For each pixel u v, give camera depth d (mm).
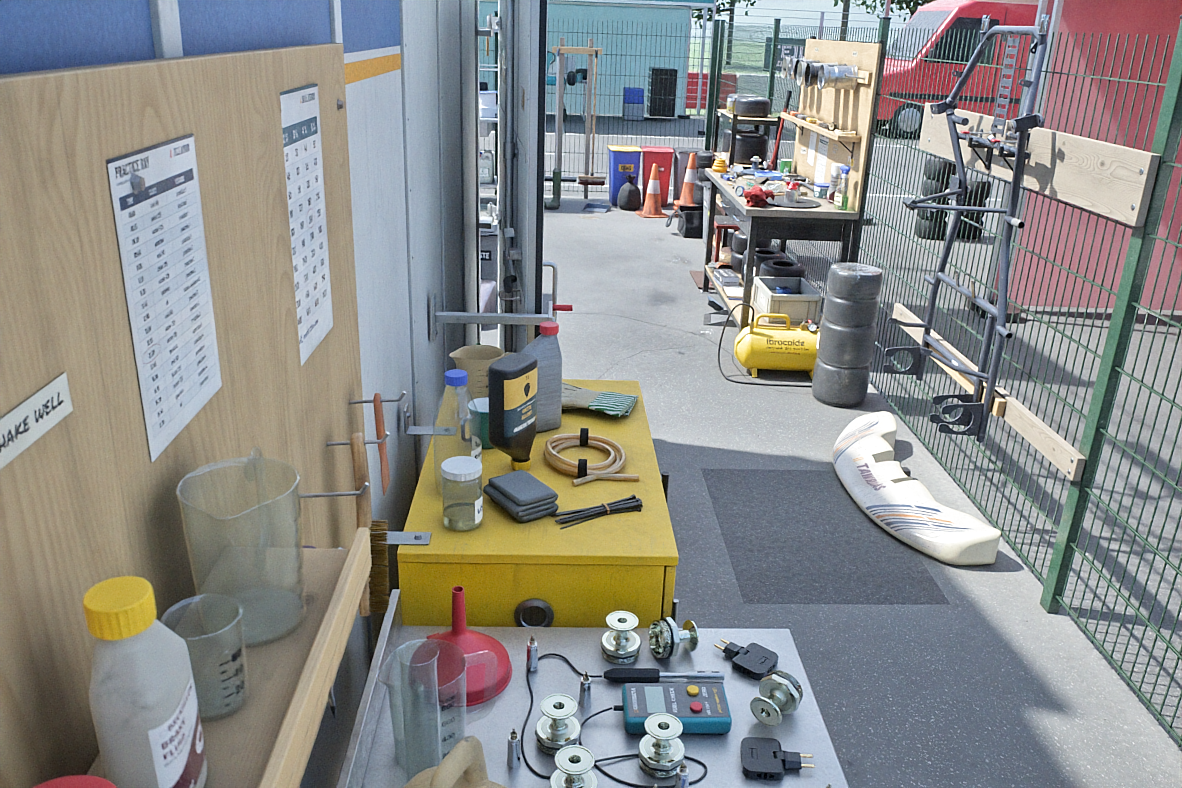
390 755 1260
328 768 1387
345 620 719
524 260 2521
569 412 2130
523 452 1814
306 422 1079
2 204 466
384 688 1369
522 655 1473
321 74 1108
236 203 821
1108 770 2392
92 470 568
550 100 18975
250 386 872
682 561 3288
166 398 677
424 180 2311
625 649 1455
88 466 563
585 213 9203
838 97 5358
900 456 4168
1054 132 3008
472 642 1394
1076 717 2582
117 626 469
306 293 1064
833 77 4964
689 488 3810
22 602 491
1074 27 5825
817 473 3978
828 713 2574
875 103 4841
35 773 504
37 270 501
